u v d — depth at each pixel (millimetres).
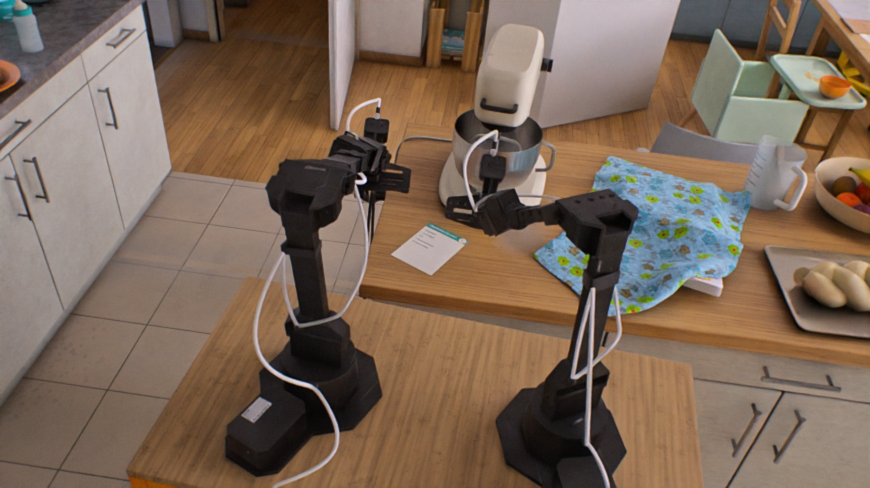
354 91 4033
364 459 1148
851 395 1518
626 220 951
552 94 3743
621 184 1747
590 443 1108
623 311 1426
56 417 2231
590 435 1115
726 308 1477
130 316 2582
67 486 2054
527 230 1634
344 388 1191
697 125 4008
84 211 2455
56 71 2122
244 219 3064
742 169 1909
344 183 968
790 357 1472
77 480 2071
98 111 2458
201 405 1207
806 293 1512
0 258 2045
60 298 2382
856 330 1451
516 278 1503
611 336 1499
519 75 1465
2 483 2048
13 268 2110
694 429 1241
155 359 2437
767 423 1605
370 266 1500
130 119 2688
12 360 2165
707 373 1531
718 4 4700
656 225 1649
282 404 1154
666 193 1728
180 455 1130
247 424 1119
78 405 2271
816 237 1693
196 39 4399
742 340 1420
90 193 2477
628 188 1731
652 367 1346
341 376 1172
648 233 1645
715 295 1454
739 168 1912
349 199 3231
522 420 1200
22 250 2141
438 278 1486
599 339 1062
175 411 1194
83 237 2471
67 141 2298
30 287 2206
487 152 1529
